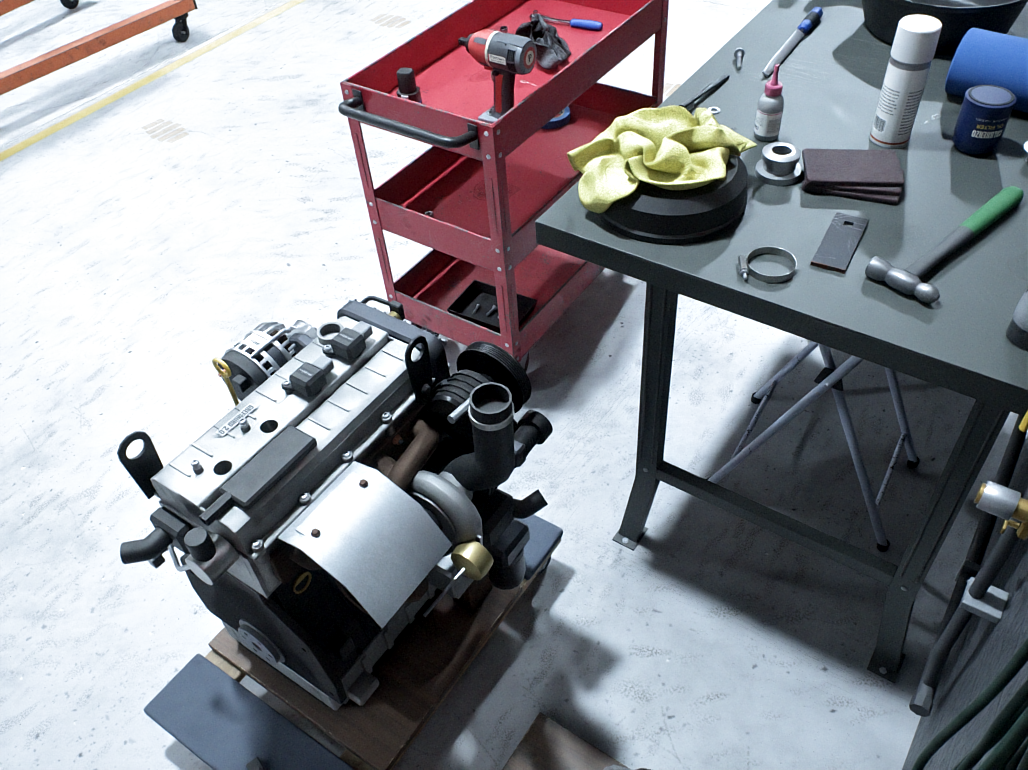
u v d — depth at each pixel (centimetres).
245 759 153.8
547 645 180.7
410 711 158.9
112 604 193.9
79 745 171.6
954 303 120.6
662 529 199.2
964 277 124.4
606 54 198.5
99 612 192.6
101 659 184.5
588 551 196.2
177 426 231.3
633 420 223.2
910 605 156.2
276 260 280.9
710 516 200.9
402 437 138.5
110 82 380.0
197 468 121.5
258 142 335.3
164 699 162.6
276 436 126.1
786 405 223.7
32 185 322.8
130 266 283.3
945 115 155.8
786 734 165.0
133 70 387.2
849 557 157.8
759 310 125.4
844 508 200.3
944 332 116.7
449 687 162.7
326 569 116.6
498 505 150.5
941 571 187.4
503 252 192.2
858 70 169.5
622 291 259.6
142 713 175.5
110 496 215.8
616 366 237.4
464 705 172.7
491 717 170.7
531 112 180.7
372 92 184.1
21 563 203.2
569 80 188.9
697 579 189.5
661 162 130.8
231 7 431.4
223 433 126.9
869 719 166.0
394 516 123.0
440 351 139.3
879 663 172.5
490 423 121.2
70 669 183.3
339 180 312.6
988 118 140.2
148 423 232.7
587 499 206.4
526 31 204.4
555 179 223.7
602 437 219.8
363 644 149.4
